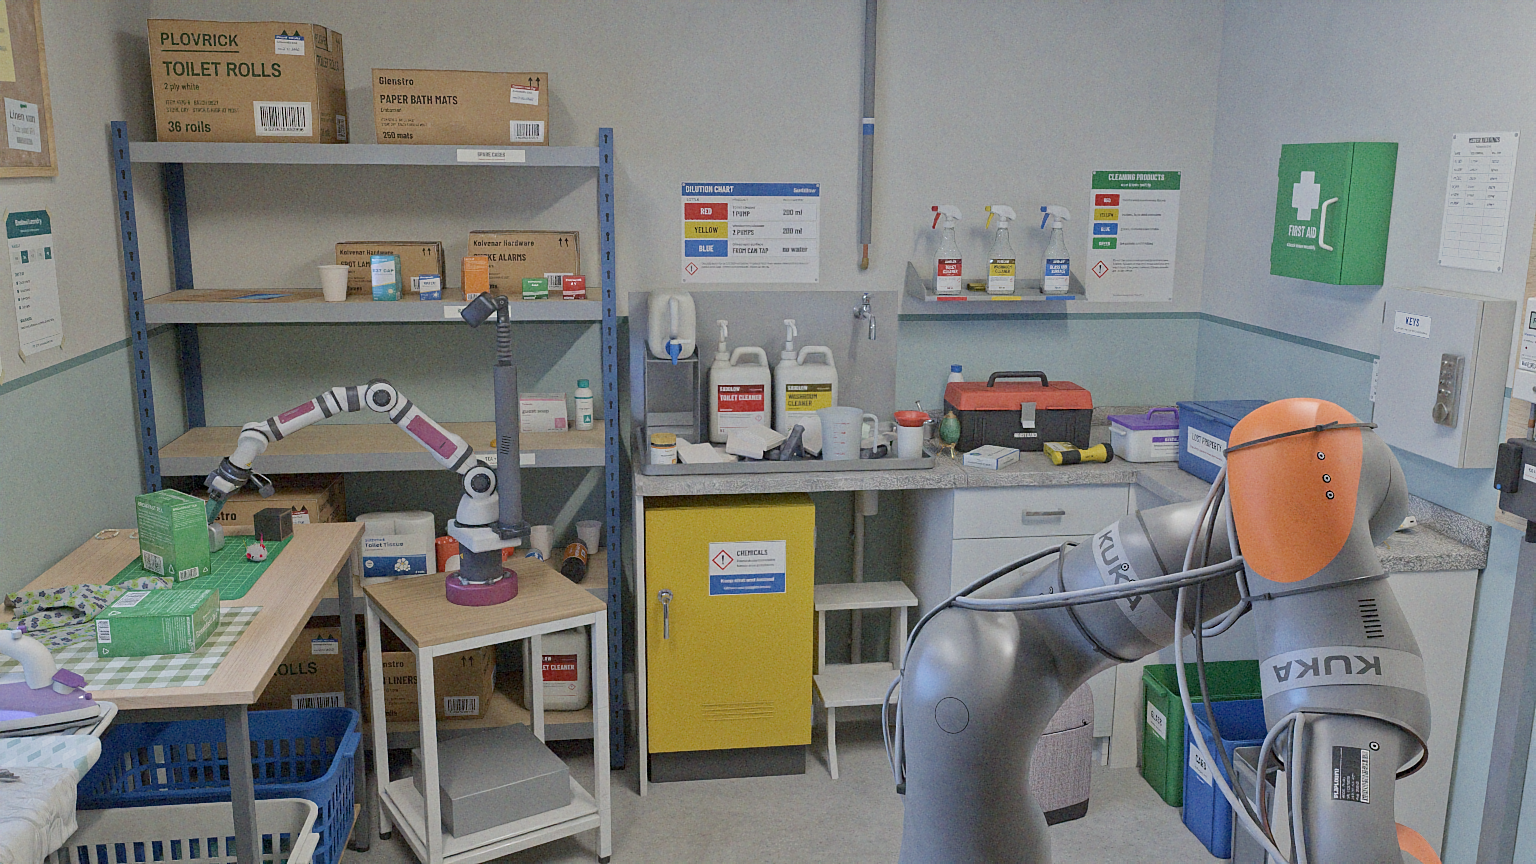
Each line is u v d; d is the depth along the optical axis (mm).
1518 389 2490
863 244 3739
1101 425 3987
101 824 2533
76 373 2859
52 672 1838
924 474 3329
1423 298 2753
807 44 3632
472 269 3256
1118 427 3535
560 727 3524
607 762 3037
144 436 3201
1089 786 3316
